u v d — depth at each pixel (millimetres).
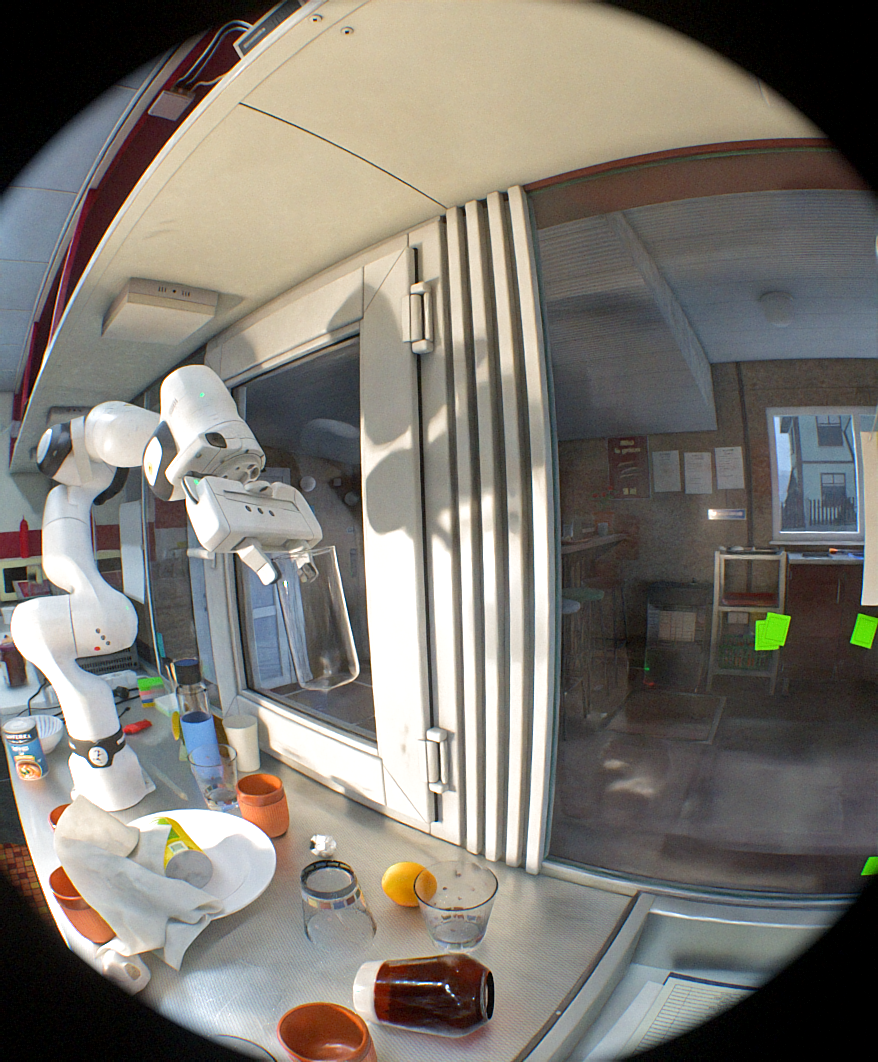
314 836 635
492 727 598
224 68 634
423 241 624
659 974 350
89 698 648
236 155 408
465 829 657
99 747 645
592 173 469
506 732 606
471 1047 269
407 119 390
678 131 362
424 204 578
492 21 238
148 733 987
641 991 320
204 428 520
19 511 2614
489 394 574
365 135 414
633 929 362
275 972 366
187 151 372
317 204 553
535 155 457
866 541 328
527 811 591
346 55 278
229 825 627
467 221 570
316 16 215
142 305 668
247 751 867
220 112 323
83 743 630
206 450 474
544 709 552
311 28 231
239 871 544
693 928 349
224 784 706
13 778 623
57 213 952
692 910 365
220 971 346
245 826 626
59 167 745
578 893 513
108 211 1068
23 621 581
